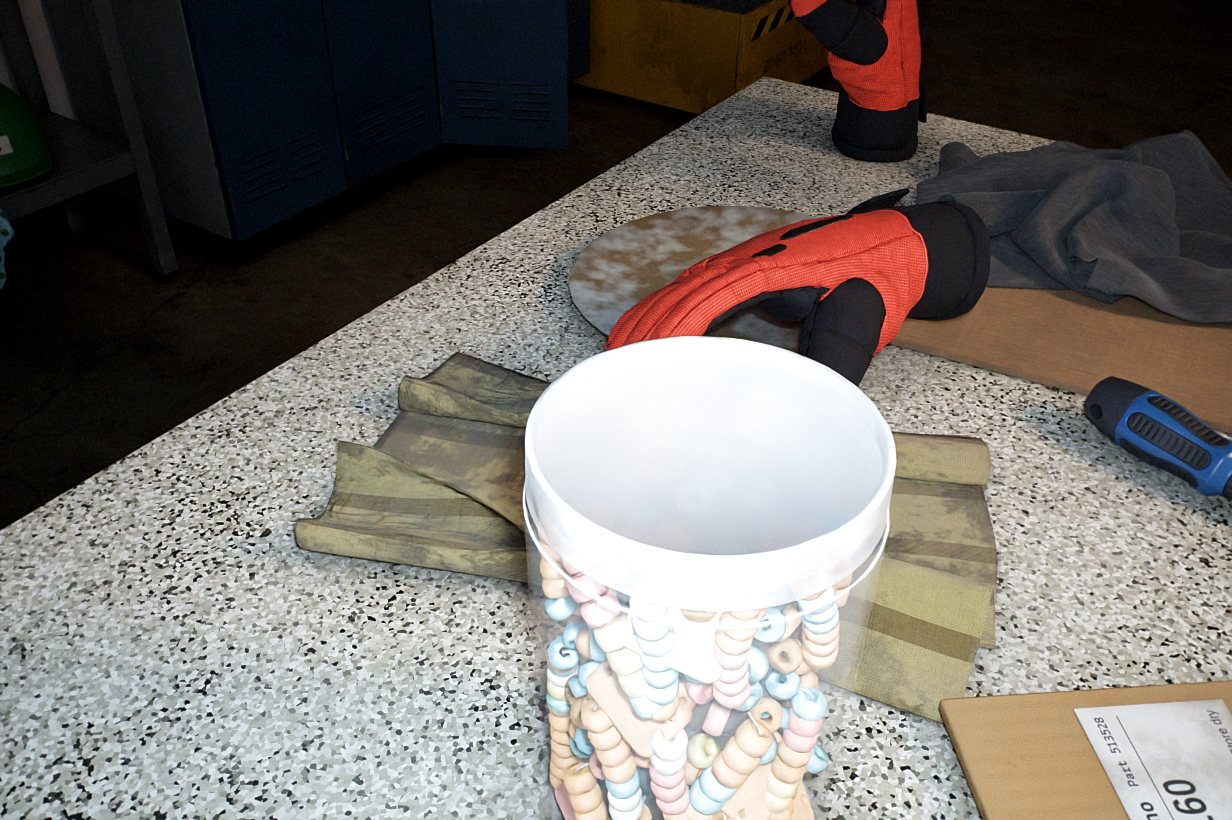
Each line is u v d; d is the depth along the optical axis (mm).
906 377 640
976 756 416
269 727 439
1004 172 776
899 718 444
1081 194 732
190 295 2173
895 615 476
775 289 549
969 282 606
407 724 440
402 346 664
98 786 417
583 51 2923
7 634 478
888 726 441
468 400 586
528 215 2467
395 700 450
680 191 841
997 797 402
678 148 908
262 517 539
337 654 469
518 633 479
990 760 415
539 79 2470
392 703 449
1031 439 593
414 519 531
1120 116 2963
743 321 672
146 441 1796
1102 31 3551
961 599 471
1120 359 648
